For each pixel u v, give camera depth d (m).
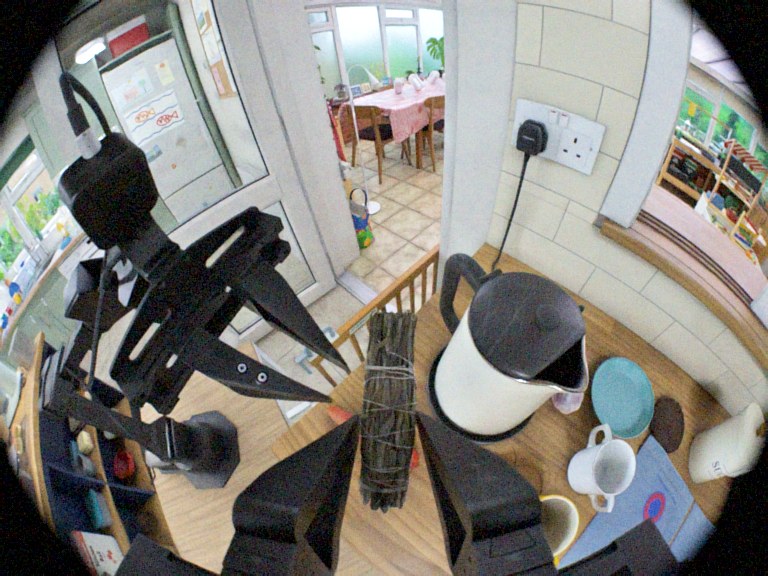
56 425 0.524
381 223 2.132
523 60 0.277
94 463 0.563
